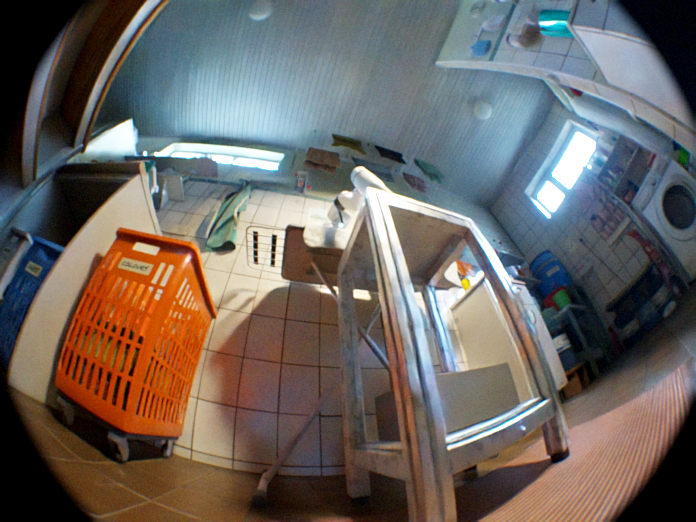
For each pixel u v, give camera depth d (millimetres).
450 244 655
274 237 852
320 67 1658
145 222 655
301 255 918
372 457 255
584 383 700
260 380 718
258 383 707
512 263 1918
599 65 209
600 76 250
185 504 128
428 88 1839
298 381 765
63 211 457
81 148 368
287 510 220
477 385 302
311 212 1536
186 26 959
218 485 269
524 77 1538
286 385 739
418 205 559
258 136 2133
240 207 1199
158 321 367
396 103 1982
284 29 1299
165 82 1363
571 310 1088
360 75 1748
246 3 980
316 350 882
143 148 1562
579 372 766
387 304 329
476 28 935
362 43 1488
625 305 919
